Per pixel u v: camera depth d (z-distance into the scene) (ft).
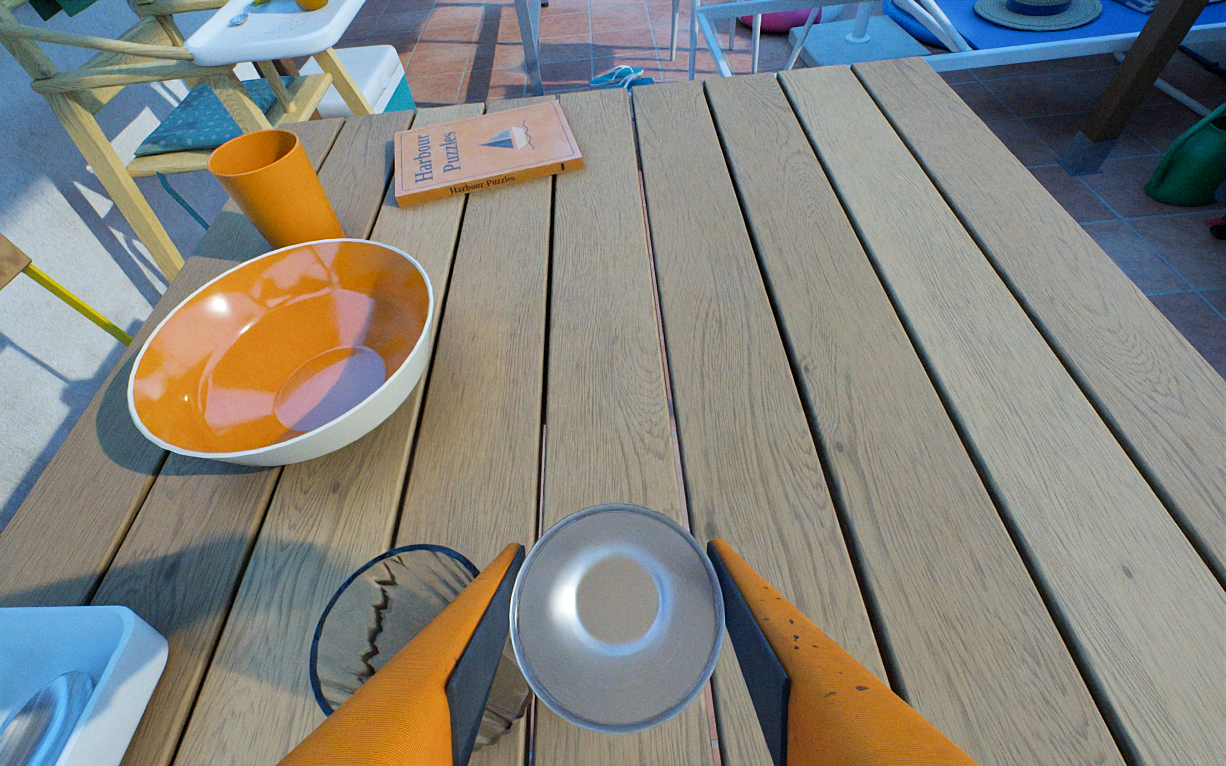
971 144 1.731
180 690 0.929
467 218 1.708
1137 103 5.010
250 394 1.266
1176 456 1.039
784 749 0.277
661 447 1.144
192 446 1.043
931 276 1.387
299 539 1.083
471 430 1.210
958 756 0.212
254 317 1.332
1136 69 4.796
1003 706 0.820
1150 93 6.351
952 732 0.806
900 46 7.178
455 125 2.007
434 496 1.117
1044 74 6.819
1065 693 0.824
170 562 1.075
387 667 0.284
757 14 6.321
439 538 1.060
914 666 0.862
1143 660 0.842
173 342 1.197
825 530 1.007
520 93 7.688
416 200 1.772
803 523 1.019
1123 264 4.717
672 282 1.452
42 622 0.918
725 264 1.478
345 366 1.334
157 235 3.655
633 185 1.745
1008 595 0.914
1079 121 6.116
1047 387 1.157
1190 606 0.882
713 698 0.878
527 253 1.577
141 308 4.205
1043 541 0.963
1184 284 4.521
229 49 2.810
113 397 1.361
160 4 3.663
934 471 1.061
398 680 0.271
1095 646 0.858
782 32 8.100
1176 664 0.835
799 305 1.362
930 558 0.961
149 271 4.303
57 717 0.898
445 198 1.787
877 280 1.395
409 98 6.343
